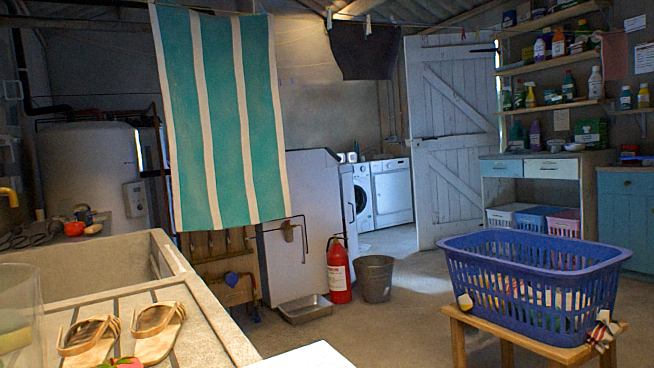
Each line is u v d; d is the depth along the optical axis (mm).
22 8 2847
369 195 4812
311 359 389
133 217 2354
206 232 2512
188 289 770
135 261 1391
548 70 3427
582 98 3021
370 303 2777
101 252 1343
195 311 657
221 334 543
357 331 2384
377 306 2716
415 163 3833
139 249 1396
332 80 5255
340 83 5312
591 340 1255
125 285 1378
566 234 3021
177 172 1562
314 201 2871
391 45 2023
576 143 2902
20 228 1653
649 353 1899
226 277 2494
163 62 1536
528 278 1263
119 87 4127
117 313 679
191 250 2410
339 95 5313
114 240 1361
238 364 463
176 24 1557
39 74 3317
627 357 1883
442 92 3810
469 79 3852
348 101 5380
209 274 2533
